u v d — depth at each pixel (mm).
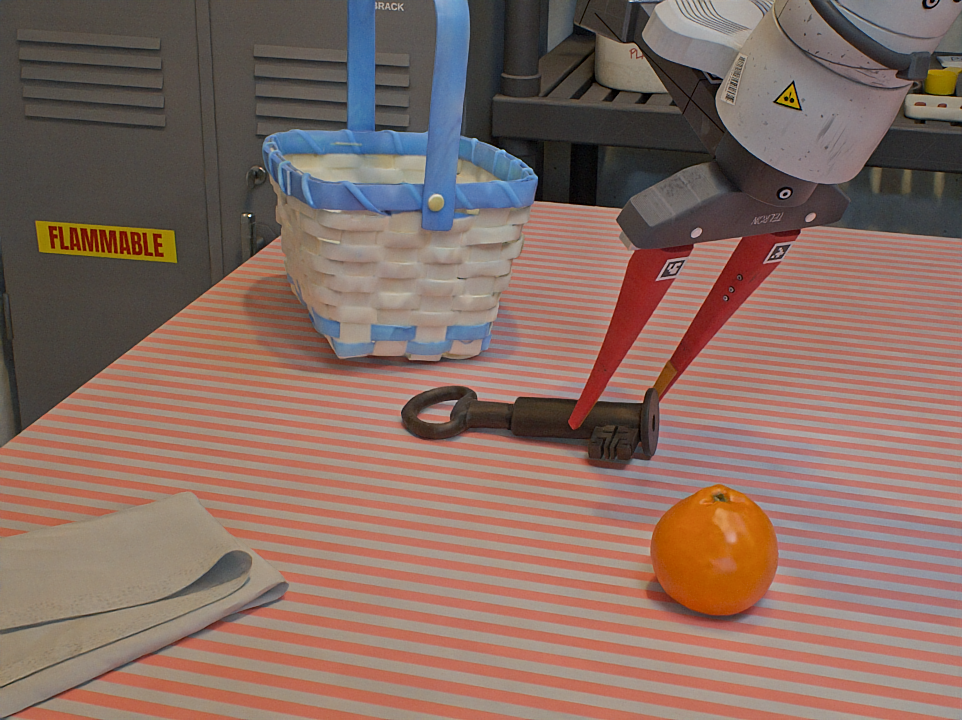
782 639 636
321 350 937
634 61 1577
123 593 648
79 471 774
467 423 821
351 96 1005
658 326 986
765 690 601
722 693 598
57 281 1797
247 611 650
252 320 985
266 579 653
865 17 594
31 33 1681
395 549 703
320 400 864
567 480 773
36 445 802
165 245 1738
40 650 608
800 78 620
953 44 1847
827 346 956
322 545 705
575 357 932
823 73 614
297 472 777
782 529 727
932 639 637
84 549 674
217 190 1691
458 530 721
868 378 908
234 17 1610
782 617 652
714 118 695
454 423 812
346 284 869
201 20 1620
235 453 797
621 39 727
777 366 923
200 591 652
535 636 635
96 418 836
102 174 1726
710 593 634
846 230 1195
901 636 639
